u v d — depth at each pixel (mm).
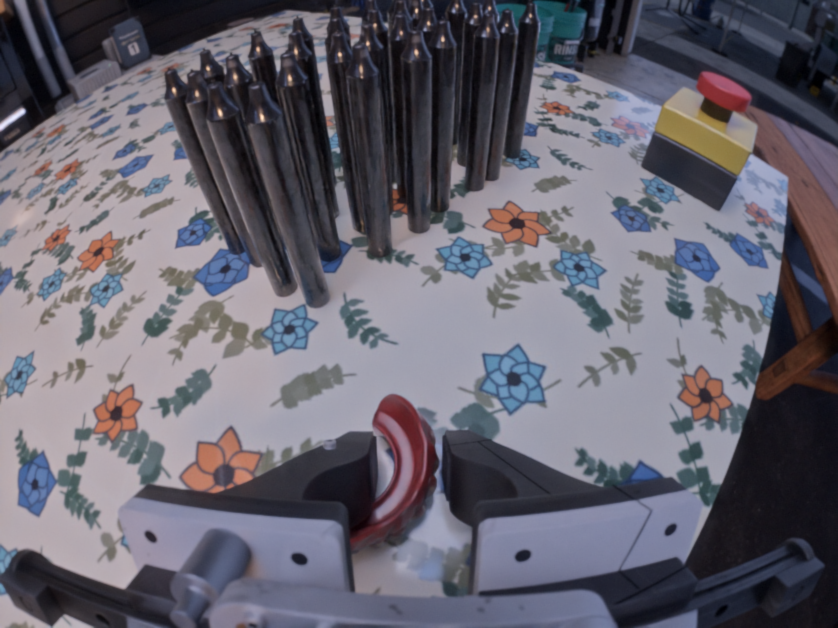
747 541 640
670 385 157
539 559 58
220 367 168
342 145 174
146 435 148
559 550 58
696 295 187
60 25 659
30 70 666
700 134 209
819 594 504
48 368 167
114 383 162
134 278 203
